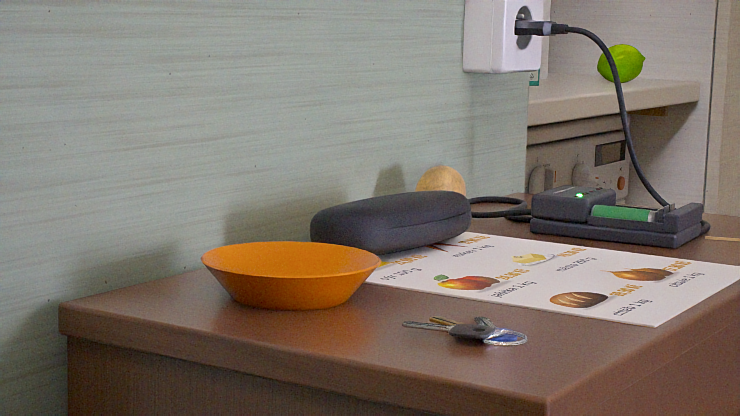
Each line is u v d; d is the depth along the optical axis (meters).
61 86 0.789
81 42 0.799
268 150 0.970
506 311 0.795
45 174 0.786
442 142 1.190
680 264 0.948
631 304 0.816
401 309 0.793
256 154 0.958
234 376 0.731
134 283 0.862
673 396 0.800
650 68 1.919
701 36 1.874
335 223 0.904
